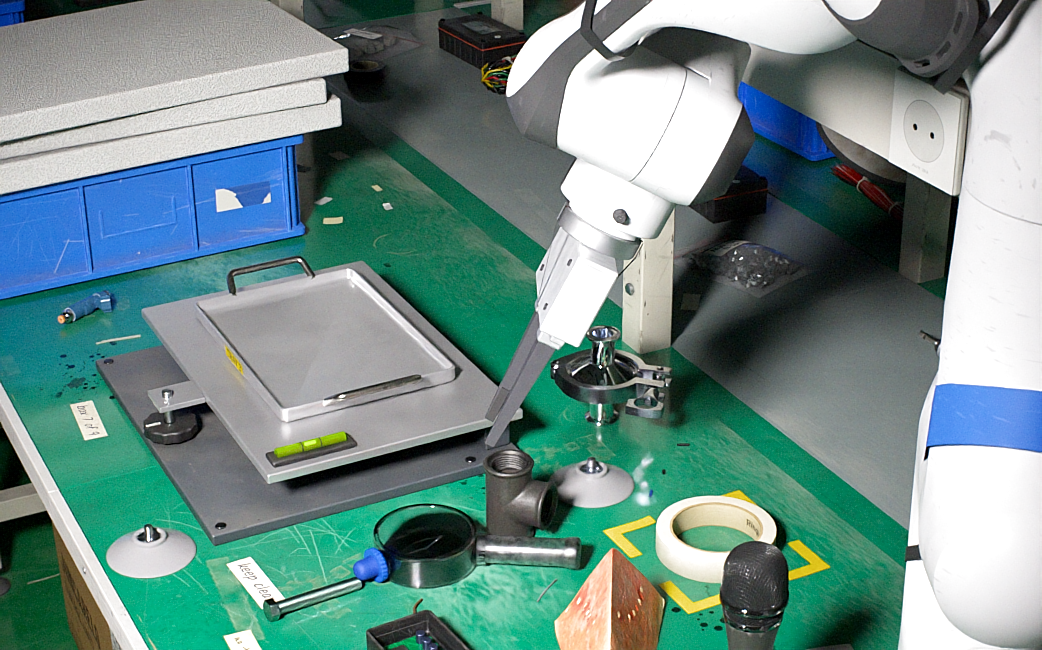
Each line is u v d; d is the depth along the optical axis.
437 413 1.739
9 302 2.099
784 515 1.683
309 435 1.705
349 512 1.698
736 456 1.778
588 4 1.273
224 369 1.822
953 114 1.396
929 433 1.047
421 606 1.565
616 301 2.083
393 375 1.799
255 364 1.822
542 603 1.567
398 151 2.497
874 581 1.587
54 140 2.038
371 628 1.494
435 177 2.413
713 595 1.573
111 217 2.125
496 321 2.040
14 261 2.091
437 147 2.510
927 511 1.046
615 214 1.441
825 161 2.450
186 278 2.149
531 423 1.840
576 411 1.860
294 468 1.654
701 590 1.580
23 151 2.027
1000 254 0.993
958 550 1.003
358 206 2.331
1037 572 0.985
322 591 1.565
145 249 2.162
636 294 1.944
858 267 2.156
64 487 1.739
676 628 1.532
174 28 2.241
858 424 1.831
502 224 2.275
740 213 2.282
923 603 1.153
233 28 2.235
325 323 1.900
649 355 1.965
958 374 1.033
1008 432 1.003
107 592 1.584
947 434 1.029
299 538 1.660
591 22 1.267
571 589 1.585
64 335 2.022
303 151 2.502
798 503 1.701
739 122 1.348
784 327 2.021
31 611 2.904
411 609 1.561
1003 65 0.969
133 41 2.199
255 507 1.684
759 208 2.292
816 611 1.550
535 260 2.180
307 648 1.513
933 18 0.960
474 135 2.549
